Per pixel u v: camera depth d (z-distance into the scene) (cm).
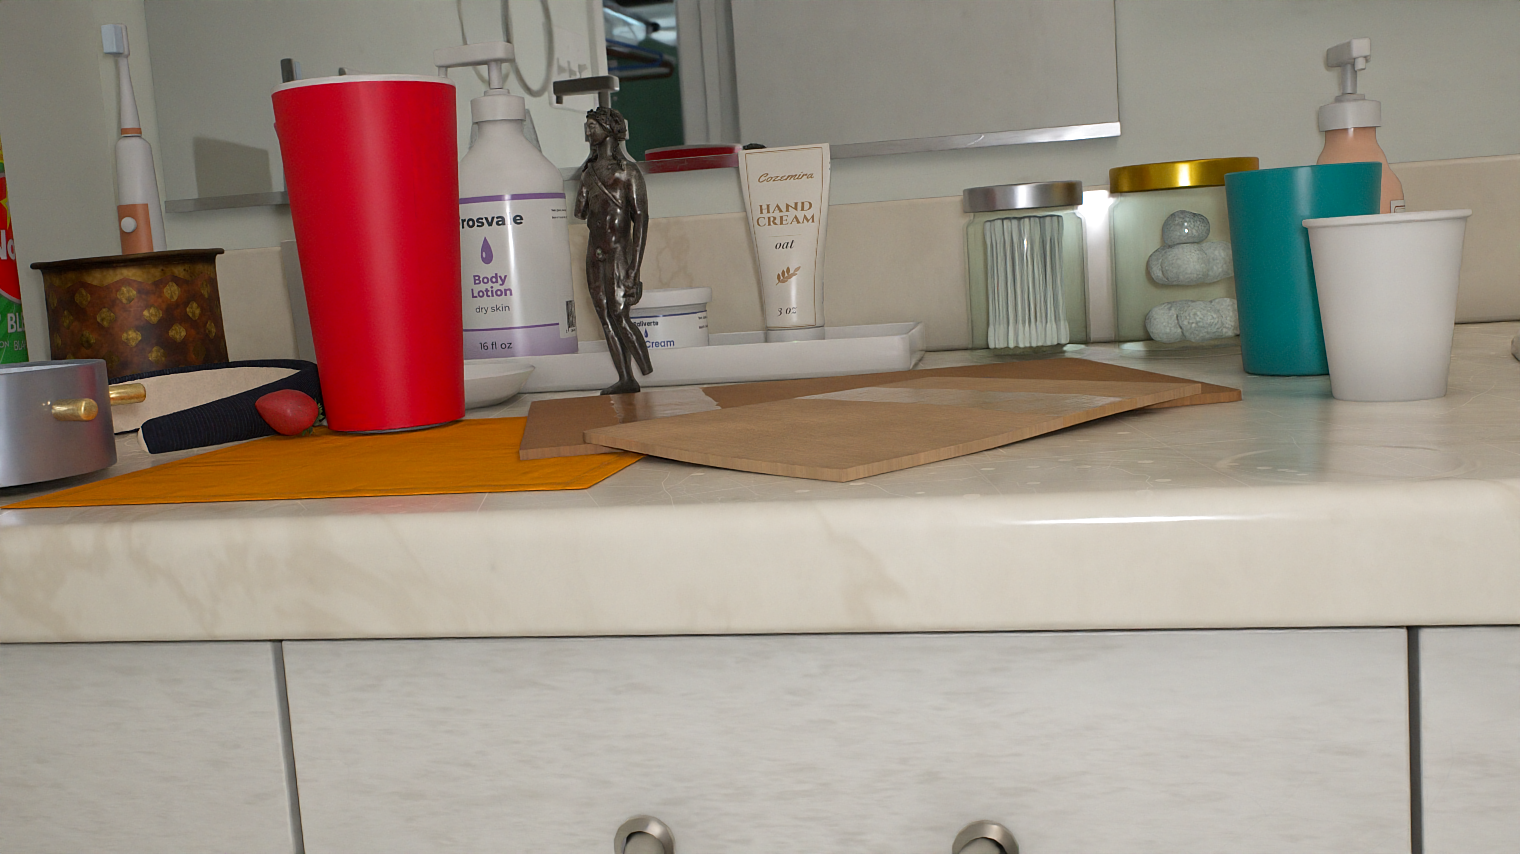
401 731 50.1
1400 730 43.3
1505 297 90.2
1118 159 95.8
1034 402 59.5
